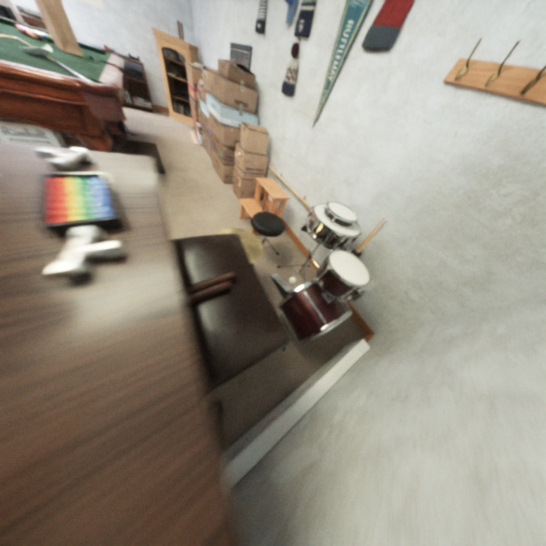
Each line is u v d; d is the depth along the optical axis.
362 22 0.801
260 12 1.339
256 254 0.873
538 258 0.556
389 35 0.712
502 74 0.516
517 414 0.274
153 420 0.141
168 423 0.142
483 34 0.533
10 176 0.258
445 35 0.600
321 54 1.020
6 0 3.902
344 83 0.950
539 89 0.472
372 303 1.164
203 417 0.151
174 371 0.166
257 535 0.334
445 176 0.699
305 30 1.041
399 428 0.381
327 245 0.920
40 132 1.175
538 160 0.511
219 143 1.917
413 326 0.922
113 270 0.213
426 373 0.502
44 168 0.292
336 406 0.620
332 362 0.946
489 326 0.534
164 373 0.163
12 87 0.796
